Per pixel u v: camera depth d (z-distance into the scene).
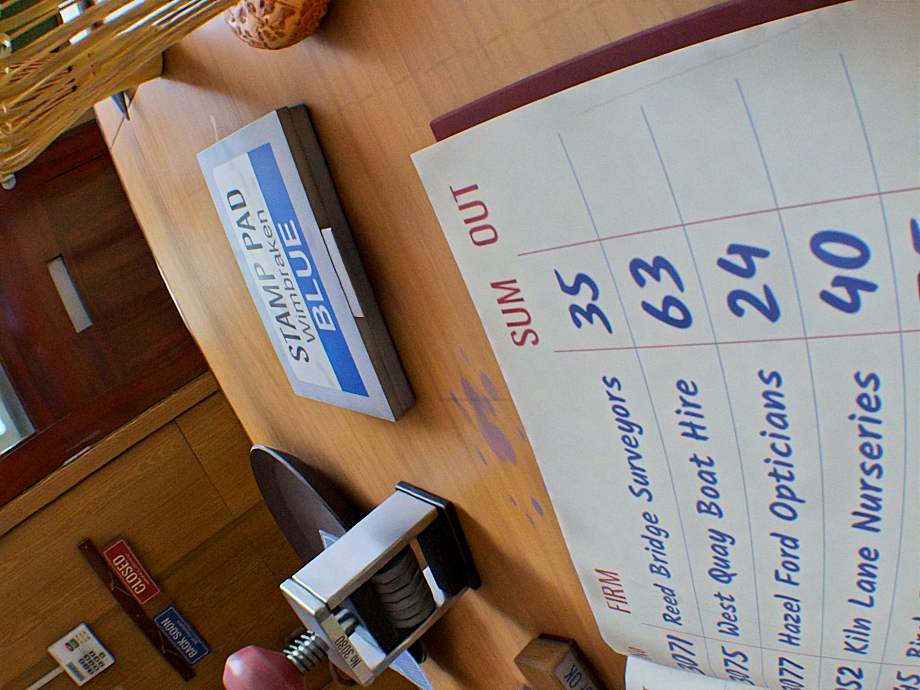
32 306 1.461
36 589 1.348
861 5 0.059
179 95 0.237
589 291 0.120
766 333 0.096
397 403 0.210
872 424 0.086
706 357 0.107
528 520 0.206
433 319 0.188
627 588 0.153
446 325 0.185
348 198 0.188
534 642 0.238
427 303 0.186
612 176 0.104
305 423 0.303
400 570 0.223
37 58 0.066
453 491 0.232
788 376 0.096
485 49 0.127
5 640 1.236
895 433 0.083
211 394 1.817
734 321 0.099
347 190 0.186
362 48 0.151
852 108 0.068
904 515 0.085
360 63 0.155
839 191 0.075
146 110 0.270
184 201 0.282
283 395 0.305
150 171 0.300
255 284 0.236
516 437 0.188
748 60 0.076
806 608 0.110
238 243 0.230
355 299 0.190
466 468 0.217
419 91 0.146
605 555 0.154
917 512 0.083
